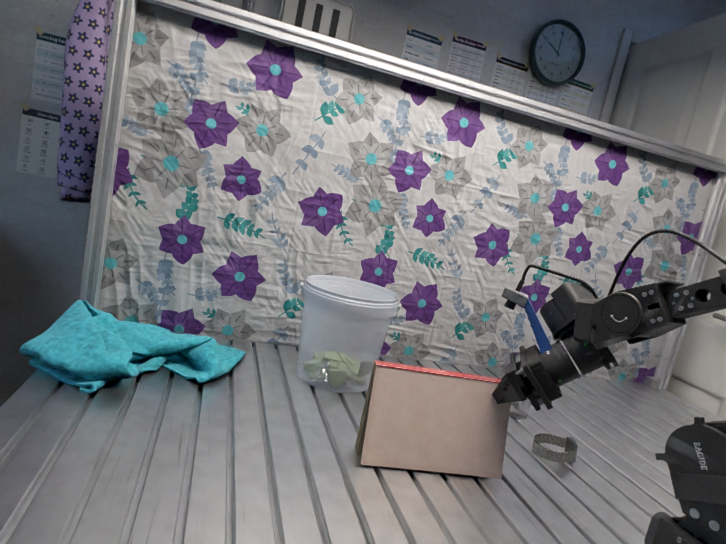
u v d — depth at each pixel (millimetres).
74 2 1522
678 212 1316
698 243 562
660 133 1807
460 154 1112
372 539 528
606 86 2048
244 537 490
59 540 441
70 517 470
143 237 965
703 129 1628
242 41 942
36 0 1496
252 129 980
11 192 1581
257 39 949
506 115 1123
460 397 698
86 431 612
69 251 1659
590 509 682
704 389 1475
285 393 844
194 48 922
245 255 1027
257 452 646
